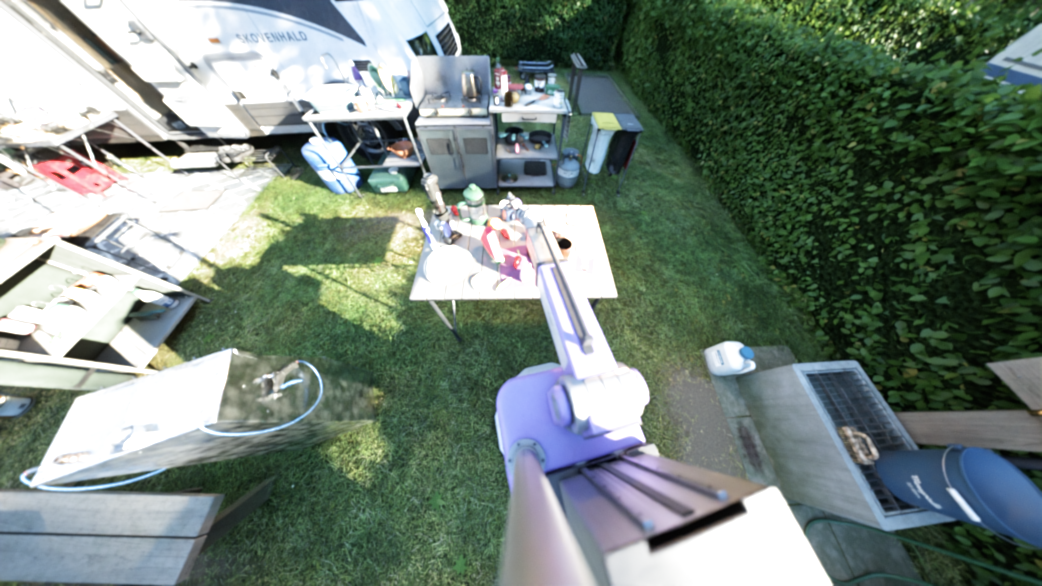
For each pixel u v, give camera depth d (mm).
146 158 2667
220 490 1078
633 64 3846
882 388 1219
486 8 3809
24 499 714
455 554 1007
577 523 319
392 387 1382
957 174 961
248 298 1646
